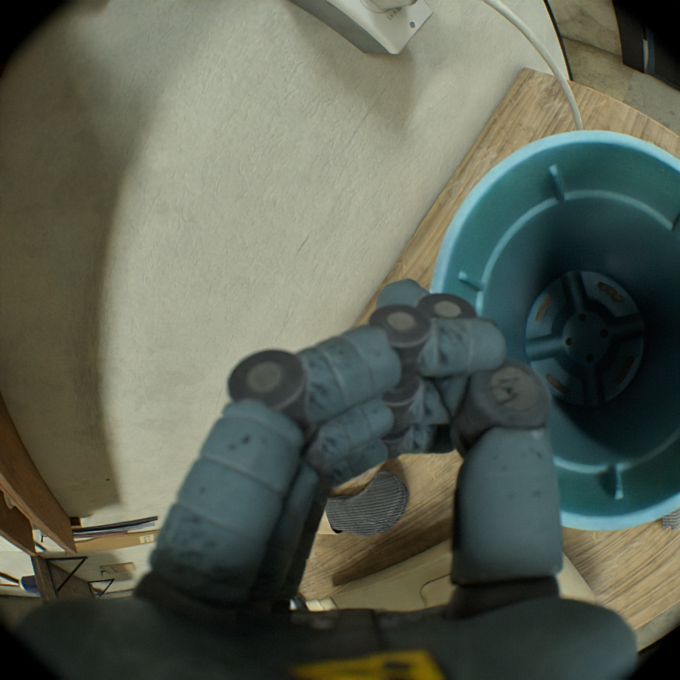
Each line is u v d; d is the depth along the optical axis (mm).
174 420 303
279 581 50
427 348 66
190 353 255
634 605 81
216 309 240
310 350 64
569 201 107
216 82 113
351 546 354
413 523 290
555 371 202
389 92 172
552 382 204
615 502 66
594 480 88
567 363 192
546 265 175
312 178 203
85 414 213
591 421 147
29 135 58
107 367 203
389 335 66
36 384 156
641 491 60
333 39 120
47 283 126
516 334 200
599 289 172
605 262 150
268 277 250
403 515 301
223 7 72
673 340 92
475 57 164
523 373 63
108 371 206
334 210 237
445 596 165
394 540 306
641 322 141
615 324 160
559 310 199
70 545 227
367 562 332
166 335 225
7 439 125
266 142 163
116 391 225
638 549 109
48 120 62
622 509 60
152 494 388
